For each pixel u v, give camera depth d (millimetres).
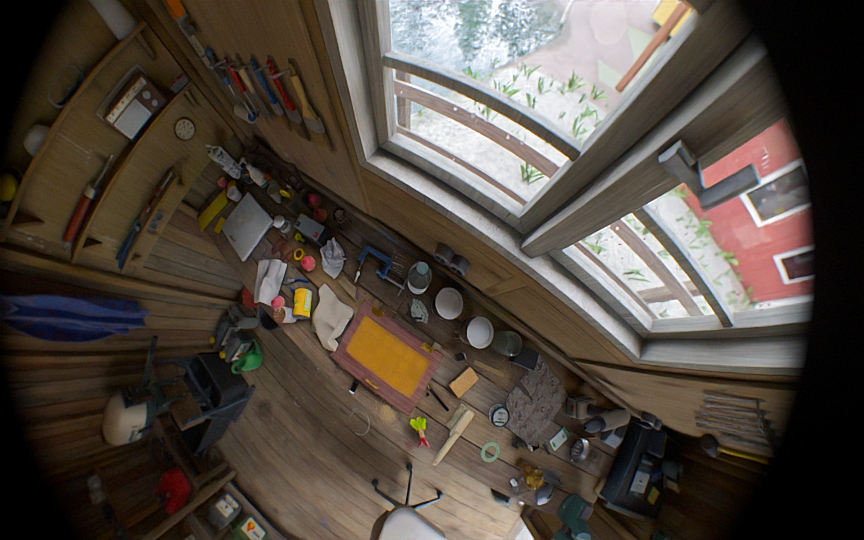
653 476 410
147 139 513
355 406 1429
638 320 306
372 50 253
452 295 670
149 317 847
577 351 541
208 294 1291
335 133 413
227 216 916
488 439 625
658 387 302
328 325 727
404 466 1287
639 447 485
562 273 383
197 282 1159
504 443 616
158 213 686
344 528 1115
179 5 199
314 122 385
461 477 1242
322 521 1129
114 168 403
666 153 99
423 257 751
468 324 645
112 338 611
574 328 446
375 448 1333
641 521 400
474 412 658
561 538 410
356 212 817
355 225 870
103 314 487
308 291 740
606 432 562
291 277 814
